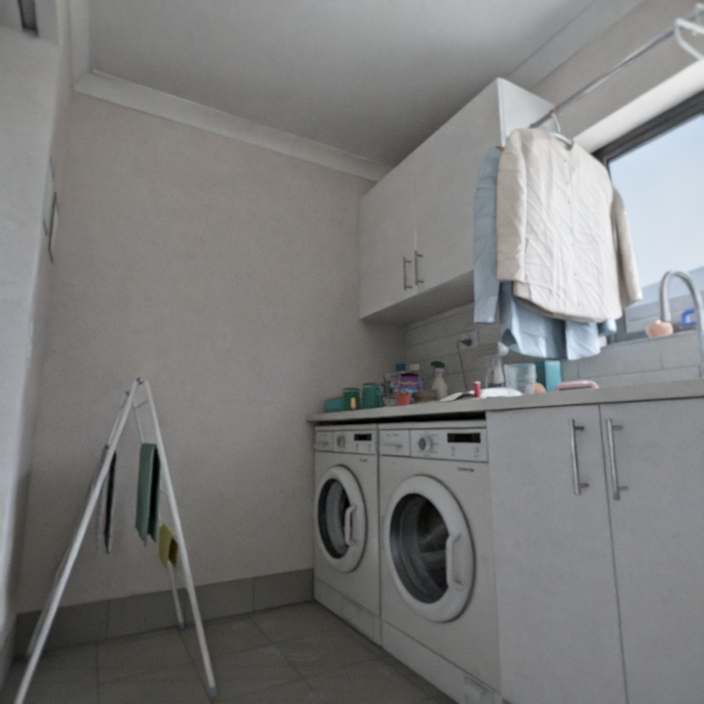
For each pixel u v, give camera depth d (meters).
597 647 1.012
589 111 1.850
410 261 2.258
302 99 2.294
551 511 1.137
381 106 2.346
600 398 1.027
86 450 1.937
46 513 1.839
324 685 1.520
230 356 2.290
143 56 2.028
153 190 2.230
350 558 1.916
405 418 2.061
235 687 1.510
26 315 1.342
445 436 1.520
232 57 2.036
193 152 2.355
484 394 1.495
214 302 2.292
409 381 2.340
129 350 2.074
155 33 1.913
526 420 1.223
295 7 1.799
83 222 2.061
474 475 1.398
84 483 1.916
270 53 2.016
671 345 1.512
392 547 1.679
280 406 2.376
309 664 1.659
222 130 2.439
